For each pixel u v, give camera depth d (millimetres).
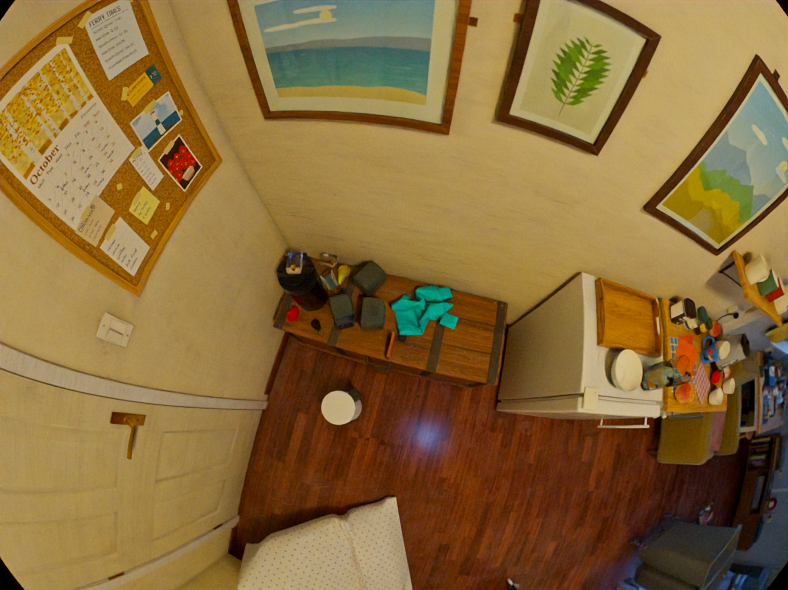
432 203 837
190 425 795
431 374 1294
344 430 1405
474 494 1239
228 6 286
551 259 908
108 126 290
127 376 501
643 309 800
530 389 1071
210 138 634
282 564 713
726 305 643
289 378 1520
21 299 163
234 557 929
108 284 424
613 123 375
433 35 359
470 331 1176
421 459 1339
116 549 249
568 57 308
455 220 882
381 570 886
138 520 409
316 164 788
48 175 181
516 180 651
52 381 235
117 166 362
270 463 1299
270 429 1387
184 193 619
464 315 1206
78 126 210
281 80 503
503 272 1089
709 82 157
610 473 1197
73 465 239
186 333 762
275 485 1243
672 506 929
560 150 516
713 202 365
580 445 1313
